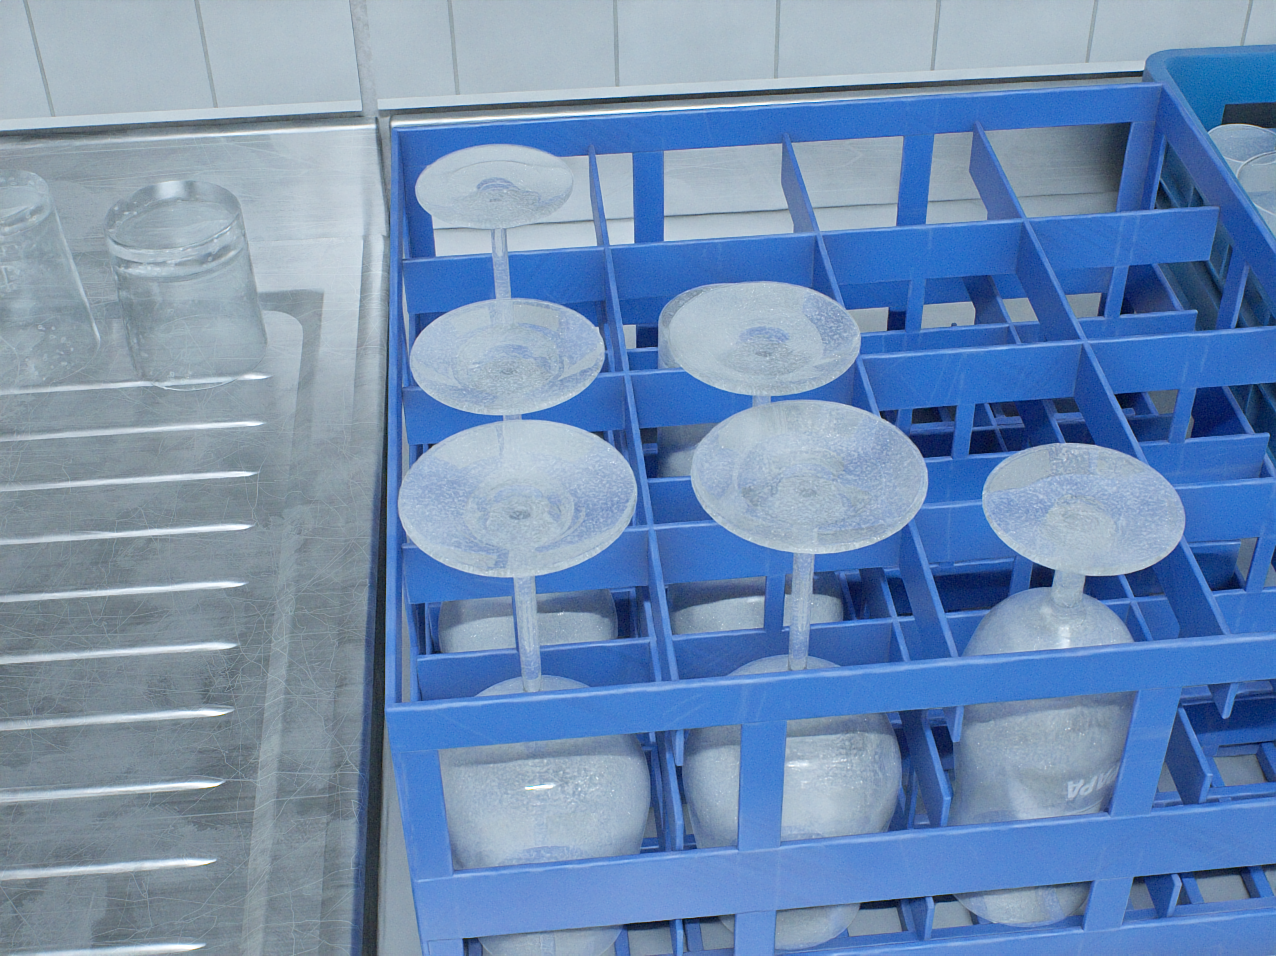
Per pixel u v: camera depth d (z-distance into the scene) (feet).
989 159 2.981
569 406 2.552
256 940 2.510
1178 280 3.564
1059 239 2.847
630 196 3.877
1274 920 2.403
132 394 3.501
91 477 3.296
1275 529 2.388
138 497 3.265
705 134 3.025
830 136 3.051
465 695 2.436
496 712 2.000
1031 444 2.888
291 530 3.173
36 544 3.172
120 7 3.556
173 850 2.653
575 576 2.318
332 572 3.075
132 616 3.030
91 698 2.888
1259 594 2.464
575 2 3.628
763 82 3.771
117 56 3.621
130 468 3.329
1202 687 2.782
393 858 2.608
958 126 3.063
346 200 3.820
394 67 3.686
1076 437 3.111
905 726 2.390
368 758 2.763
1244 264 2.771
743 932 2.304
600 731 2.036
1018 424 3.090
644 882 2.217
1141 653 2.043
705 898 2.249
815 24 3.701
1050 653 2.034
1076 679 2.060
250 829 2.681
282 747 2.776
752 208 3.921
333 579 3.062
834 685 2.026
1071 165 3.916
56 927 2.551
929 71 3.789
